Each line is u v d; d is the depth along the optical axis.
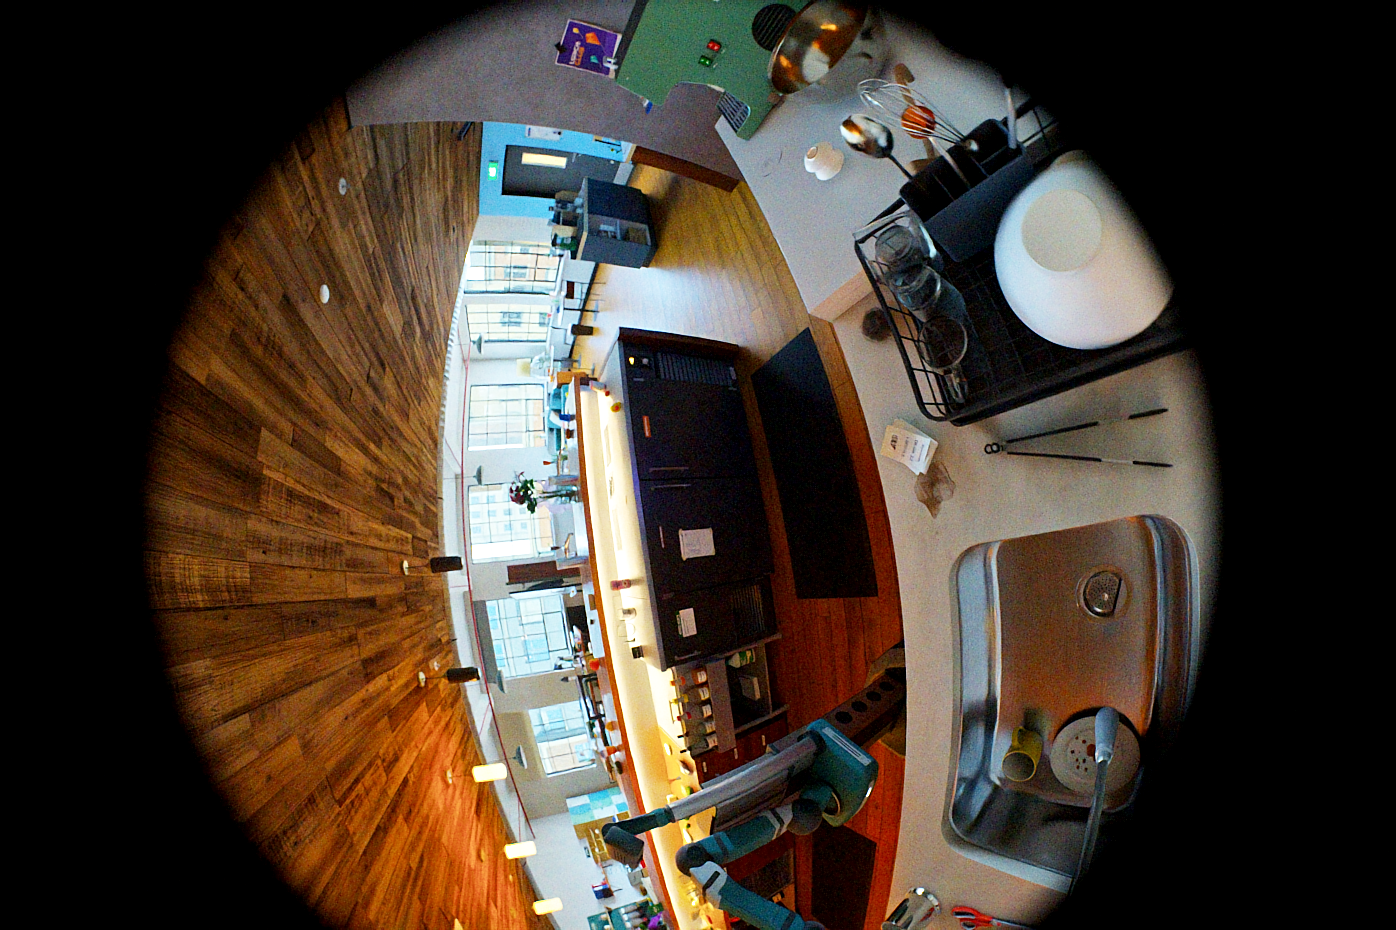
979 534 0.425
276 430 0.713
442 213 2.229
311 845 0.408
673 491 1.928
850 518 1.617
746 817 0.771
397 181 1.151
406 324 2.023
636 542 1.860
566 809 6.905
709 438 2.100
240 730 0.359
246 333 0.467
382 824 0.839
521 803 5.835
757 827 0.676
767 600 2.104
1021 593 0.499
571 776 7.218
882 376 0.562
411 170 1.270
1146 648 0.240
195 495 0.351
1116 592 0.313
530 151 3.223
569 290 5.245
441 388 3.470
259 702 0.472
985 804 0.430
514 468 8.205
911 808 0.481
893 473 0.571
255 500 0.609
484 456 7.911
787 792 0.828
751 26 0.288
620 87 0.828
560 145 3.186
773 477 2.139
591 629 2.475
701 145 1.213
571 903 3.804
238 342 0.444
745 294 2.145
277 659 0.615
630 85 0.435
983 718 0.503
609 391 2.137
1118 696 0.272
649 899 3.682
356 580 1.338
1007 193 0.183
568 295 5.258
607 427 2.254
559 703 7.578
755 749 1.876
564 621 8.142
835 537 1.717
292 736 0.563
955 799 0.431
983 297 0.309
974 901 0.276
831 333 1.569
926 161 0.252
